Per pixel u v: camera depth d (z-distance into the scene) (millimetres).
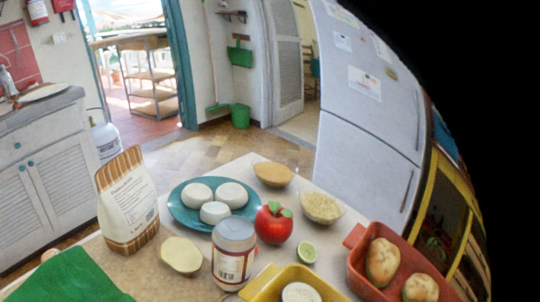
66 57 1540
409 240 1240
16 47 1272
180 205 637
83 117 1413
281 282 459
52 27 1323
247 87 2232
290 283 438
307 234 547
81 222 1854
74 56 1561
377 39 404
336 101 1102
